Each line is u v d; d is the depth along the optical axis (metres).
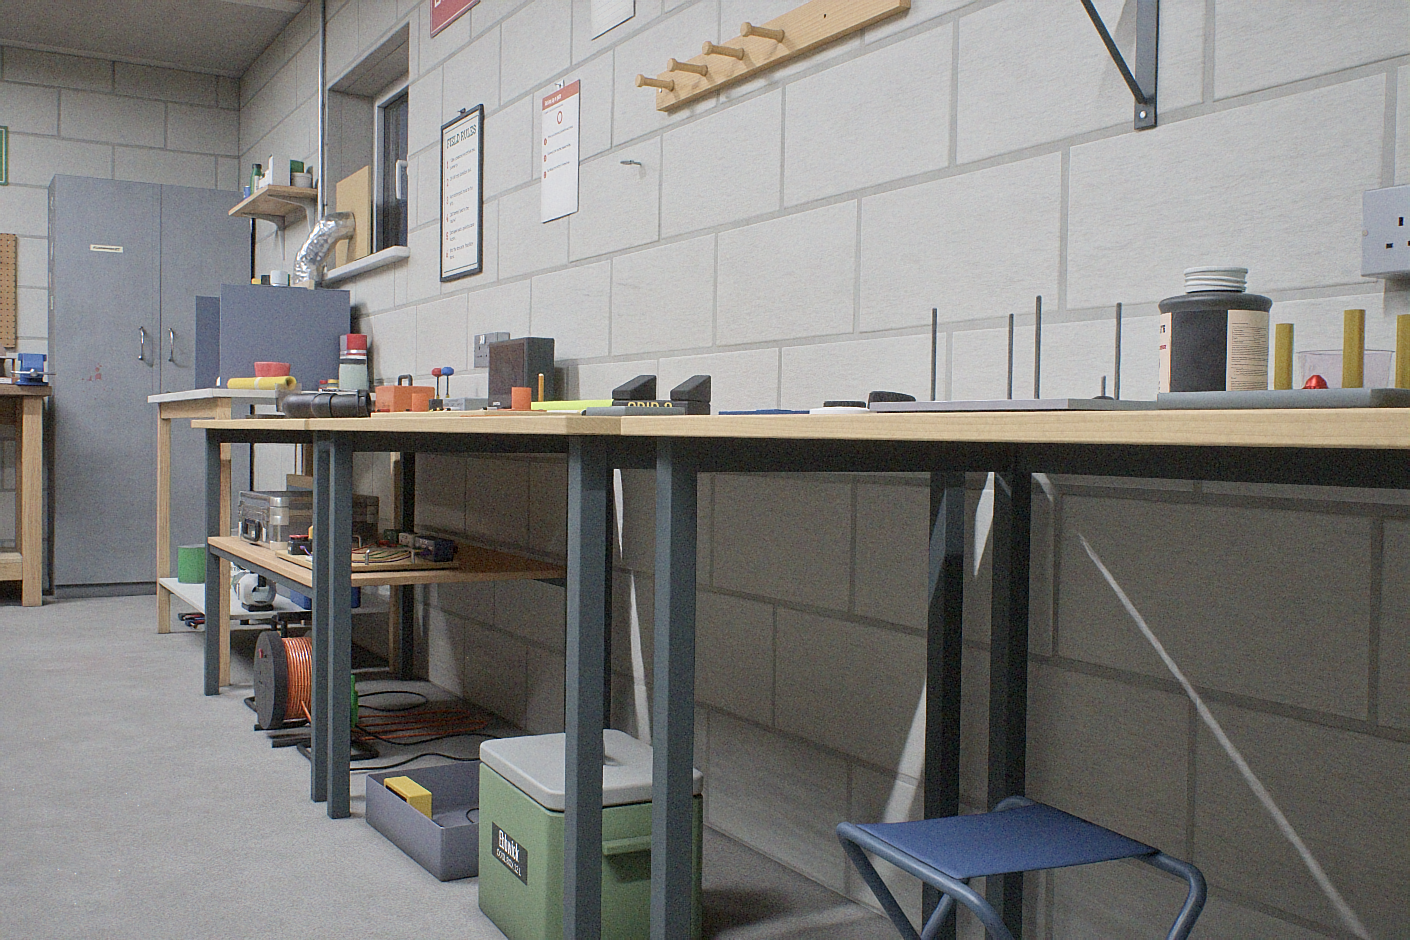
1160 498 1.624
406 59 4.590
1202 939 1.569
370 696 3.759
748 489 2.440
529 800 1.891
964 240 1.929
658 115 2.737
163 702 3.635
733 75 2.438
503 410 2.091
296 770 2.933
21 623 5.042
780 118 2.348
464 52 3.731
